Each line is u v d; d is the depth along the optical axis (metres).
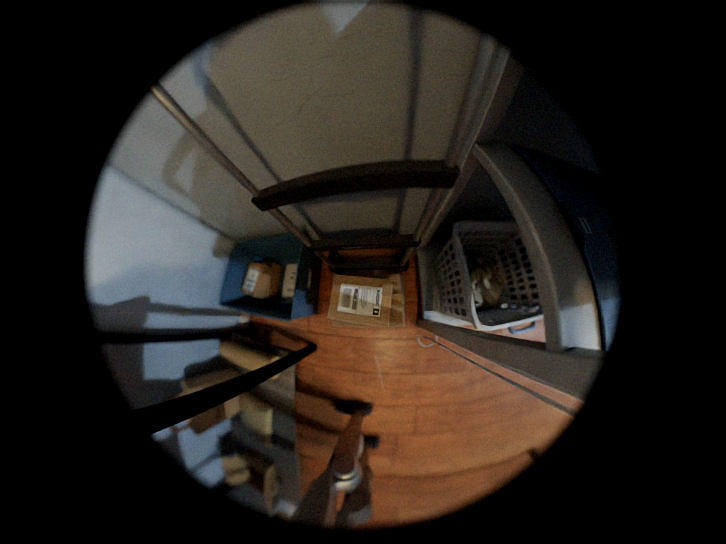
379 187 0.176
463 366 0.477
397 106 0.166
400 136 0.225
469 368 0.465
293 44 0.067
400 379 0.530
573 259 0.067
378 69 0.109
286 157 0.277
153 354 0.221
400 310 0.493
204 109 0.116
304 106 0.168
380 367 0.570
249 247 0.737
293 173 0.328
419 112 0.169
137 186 0.178
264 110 0.161
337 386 0.572
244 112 0.153
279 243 0.685
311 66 0.103
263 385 0.462
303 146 0.254
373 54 0.088
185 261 0.425
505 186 0.124
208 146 0.094
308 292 0.621
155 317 0.268
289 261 0.870
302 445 0.457
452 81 0.102
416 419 0.434
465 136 0.091
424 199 0.406
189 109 0.101
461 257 0.326
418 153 0.257
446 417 0.402
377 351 0.599
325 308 0.723
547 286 0.078
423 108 0.160
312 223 0.582
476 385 0.423
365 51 0.084
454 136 0.099
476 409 0.373
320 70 0.111
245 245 0.710
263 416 0.376
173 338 0.295
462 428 0.352
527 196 0.106
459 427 0.359
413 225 0.561
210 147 0.097
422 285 0.574
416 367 0.534
